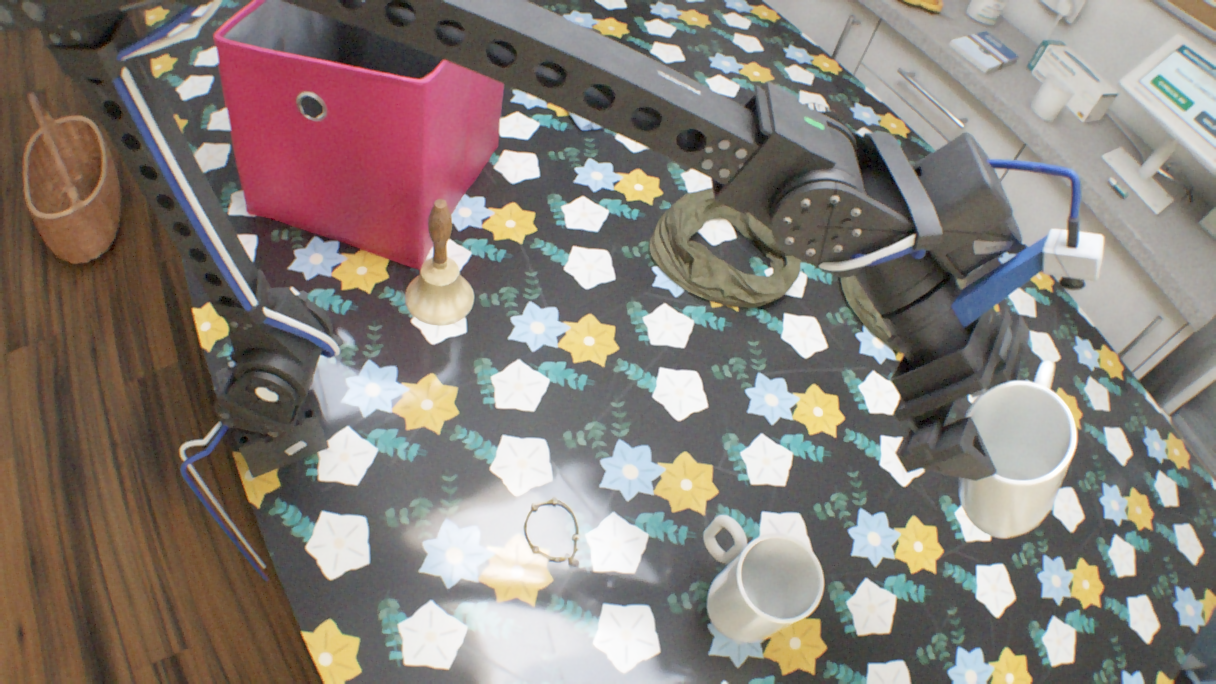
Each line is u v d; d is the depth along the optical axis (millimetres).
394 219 787
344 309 796
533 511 708
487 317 833
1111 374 1038
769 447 811
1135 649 738
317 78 640
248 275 496
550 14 333
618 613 664
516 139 1029
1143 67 1071
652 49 1261
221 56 637
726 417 823
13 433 1265
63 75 1972
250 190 804
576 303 873
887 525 782
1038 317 1069
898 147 402
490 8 312
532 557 679
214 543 1279
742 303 919
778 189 381
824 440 833
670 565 704
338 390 735
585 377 814
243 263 488
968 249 392
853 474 813
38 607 1088
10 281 1477
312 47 838
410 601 626
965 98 1315
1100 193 1101
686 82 360
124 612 1136
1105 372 1037
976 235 381
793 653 672
